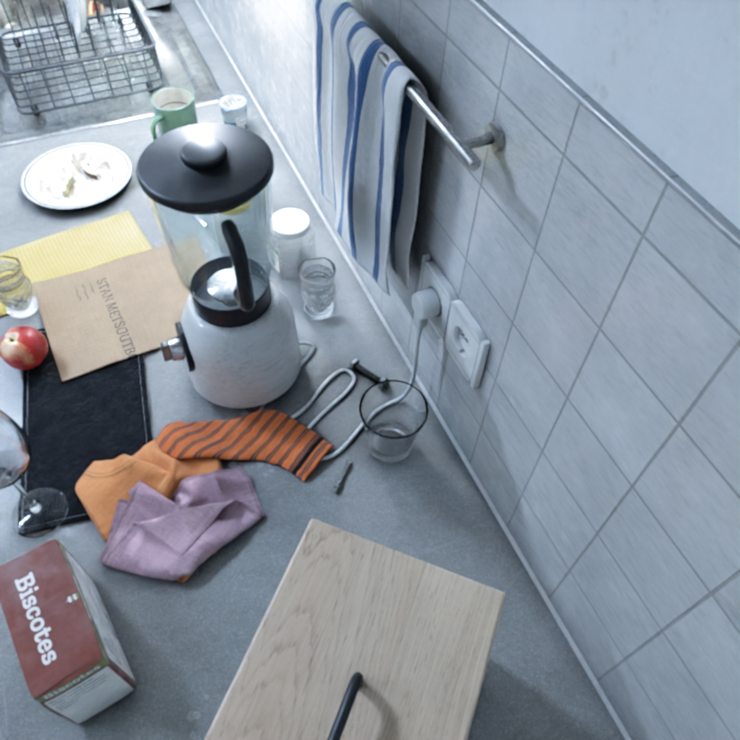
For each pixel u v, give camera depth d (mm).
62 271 1124
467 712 587
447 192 729
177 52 1568
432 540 856
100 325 1047
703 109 398
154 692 741
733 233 398
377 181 782
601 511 633
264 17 1185
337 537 681
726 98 382
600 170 489
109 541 835
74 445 922
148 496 857
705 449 476
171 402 974
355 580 655
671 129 425
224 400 942
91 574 819
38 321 1060
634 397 533
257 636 621
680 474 510
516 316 671
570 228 544
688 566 535
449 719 583
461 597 648
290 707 586
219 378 906
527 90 541
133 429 940
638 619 631
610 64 457
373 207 818
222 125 764
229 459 908
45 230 1187
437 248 799
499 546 854
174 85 1486
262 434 934
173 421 954
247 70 1431
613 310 524
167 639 775
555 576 772
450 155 697
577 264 550
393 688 597
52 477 891
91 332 1038
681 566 544
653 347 494
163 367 1011
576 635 768
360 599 644
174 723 723
